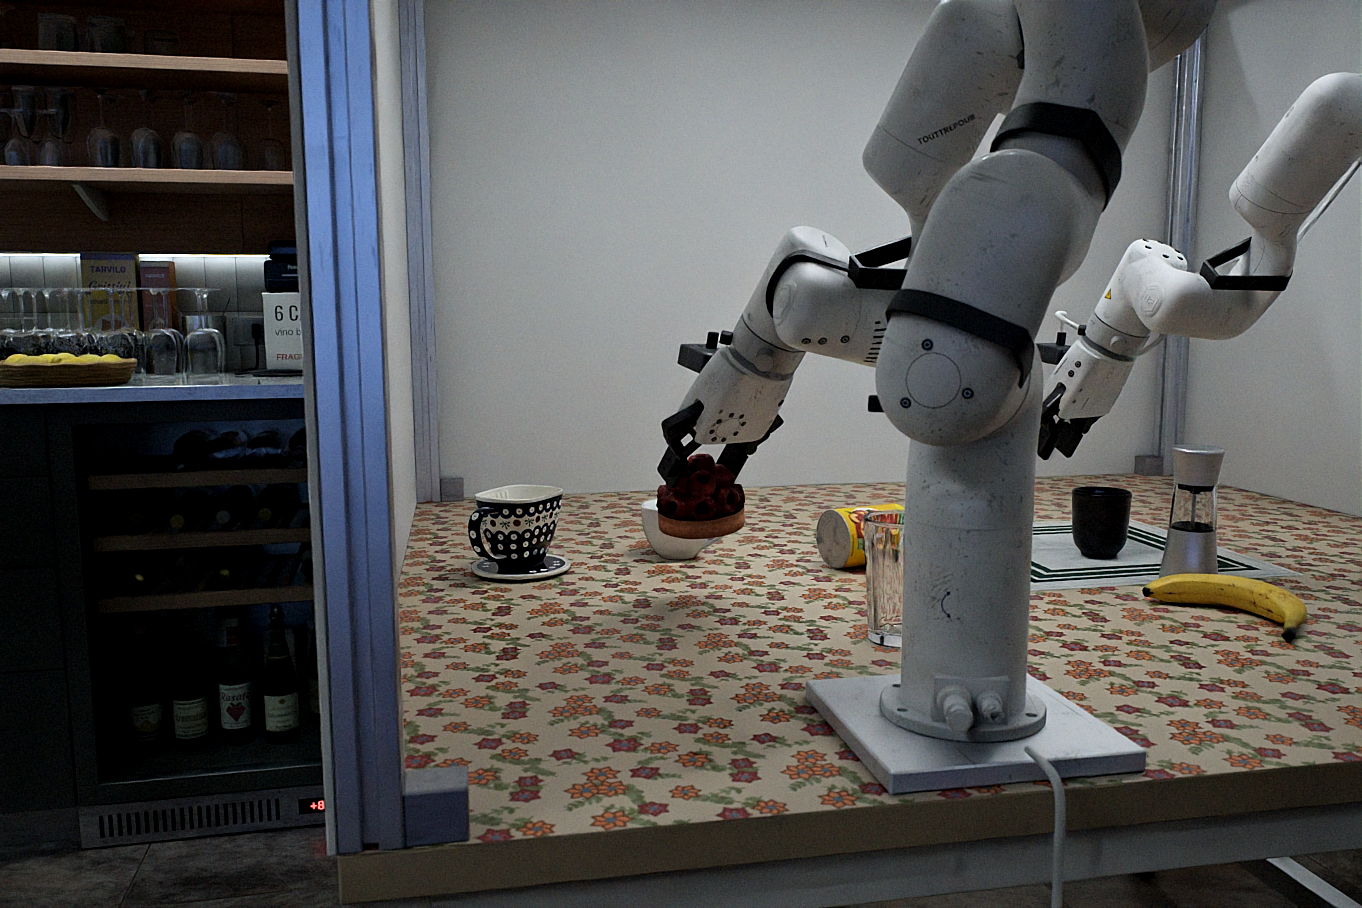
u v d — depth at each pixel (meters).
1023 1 0.769
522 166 1.909
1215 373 2.081
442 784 0.703
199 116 2.806
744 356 1.112
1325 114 1.134
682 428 1.179
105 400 2.287
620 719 0.910
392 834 0.691
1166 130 2.127
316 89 0.626
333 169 0.641
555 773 0.806
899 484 2.089
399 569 1.383
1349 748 0.845
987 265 0.711
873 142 0.939
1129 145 2.117
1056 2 0.740
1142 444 2.206
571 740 0.867
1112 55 0.736
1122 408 2.187
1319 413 1.831
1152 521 1.725
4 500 2.287
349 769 0.680
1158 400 2.188
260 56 2.820
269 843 2.446
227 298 2.886
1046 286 0.708
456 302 1.918
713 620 1.194
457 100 1.875
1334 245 1.789
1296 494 1.887
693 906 0.747
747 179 1.986
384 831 0.689
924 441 0.756
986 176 0.711
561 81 1.903
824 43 1.981
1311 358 1.844
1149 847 0.809
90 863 2.361
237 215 2.856
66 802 2.392
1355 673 1.015
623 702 0.949
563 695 0.967
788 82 1.977
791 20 1.964
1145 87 0.757
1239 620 1.186
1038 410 0.834
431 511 1.834
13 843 2.444
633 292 1.974
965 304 0.716
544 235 1.932
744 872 0.751
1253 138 1.963
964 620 0.820
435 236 1.897
